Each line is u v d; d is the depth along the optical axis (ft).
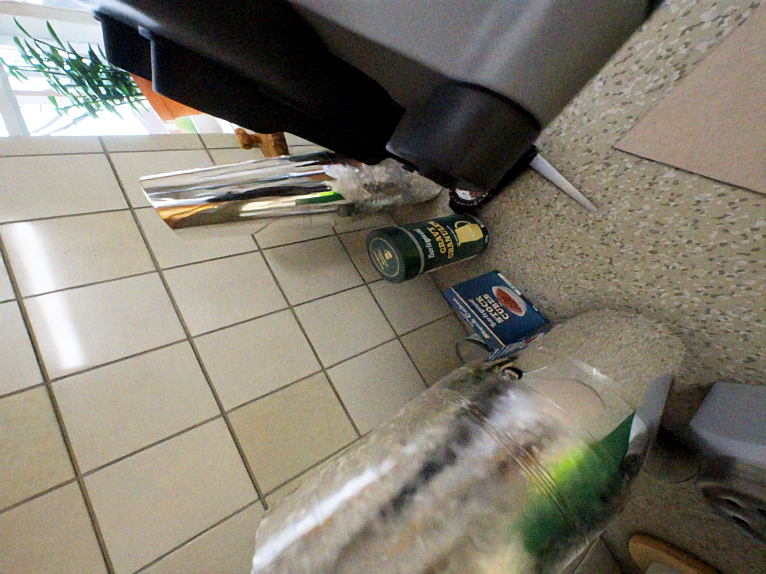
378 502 0.276
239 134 0.836
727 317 0.454
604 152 0.494
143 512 0.659
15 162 0.849
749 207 0.383
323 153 0.671
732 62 0.339
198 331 0.845
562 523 0.265
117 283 0.820
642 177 0.465
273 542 0.266
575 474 0.288
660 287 0.515
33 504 0.607
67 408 0.682
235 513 0.718
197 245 0.942
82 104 1.160
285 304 0.969
